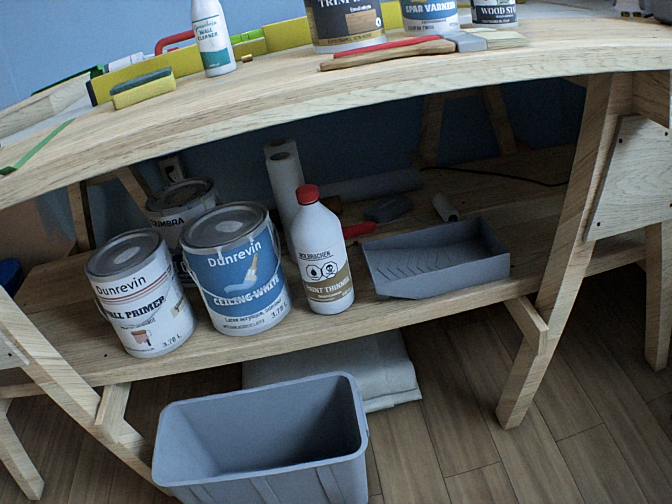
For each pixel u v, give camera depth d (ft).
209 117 1.589
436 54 1.642
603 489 2.514
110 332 3.224
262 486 2.508
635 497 2.366
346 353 3.991
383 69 1.565
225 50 2.094
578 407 3.138
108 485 3.348
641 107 1.918
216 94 1.745
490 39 1.574
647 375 3.151
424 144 4.938
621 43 1.556
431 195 3.976
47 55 4.366
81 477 3.436
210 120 1.595
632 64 1.590
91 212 5.412
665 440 2.620
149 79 2.040
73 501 3.219
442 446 3.197
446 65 1.570
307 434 3.182
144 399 4.163
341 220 3.911
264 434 3.151
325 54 2.044
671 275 2.615
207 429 3.094
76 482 3.392
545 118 5.368
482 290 2.835
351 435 3.195
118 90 2.019
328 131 5.249
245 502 2.633
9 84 4.439
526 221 3.362
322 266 2.738
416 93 1.617
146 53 4.558
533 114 5.332
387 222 3.619
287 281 3.335
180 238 2.775
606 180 2.151
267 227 2.777
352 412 3.043
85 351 3.084
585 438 2.897
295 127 5.188
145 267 2.657
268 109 1.599
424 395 3.637
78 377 2.743
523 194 3.701
